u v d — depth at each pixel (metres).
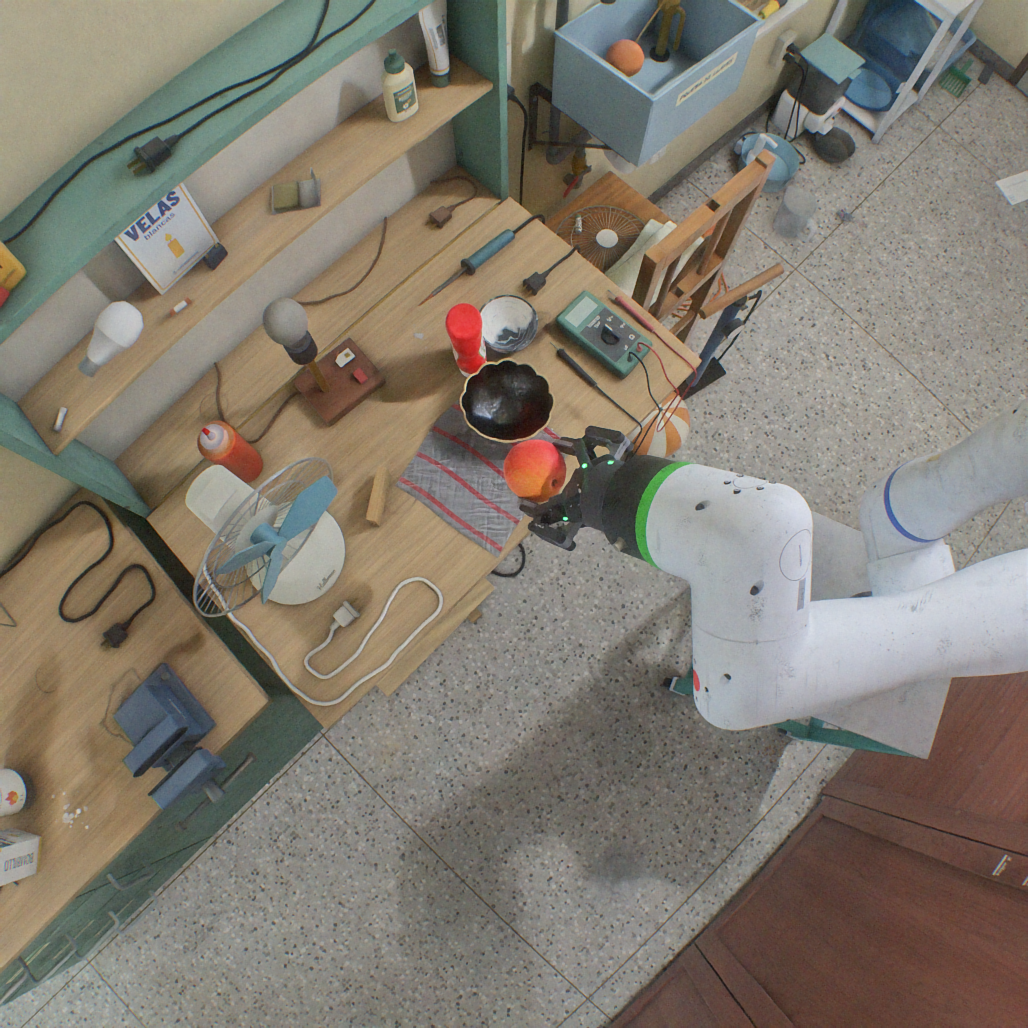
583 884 1.836
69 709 1.077
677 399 1.935
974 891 1.056
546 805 1.883
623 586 2.016
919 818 1.370
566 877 1.840
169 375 1.133
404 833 1.863
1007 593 0.629
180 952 1.772
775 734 1.927
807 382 2.159
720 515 0.586
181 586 1.196
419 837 1.861
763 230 2.281
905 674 0.631
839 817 1.670
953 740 1.500
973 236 2.300
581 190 1.824
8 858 0.935
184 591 1.188
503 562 2.029
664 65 1.304
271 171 0.971
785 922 1.487
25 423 0.867
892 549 1.070
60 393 0.900
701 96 1.202
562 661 1.970
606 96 1.154
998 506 2.077
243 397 1.198
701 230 1.336
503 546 1.144
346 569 1.135
